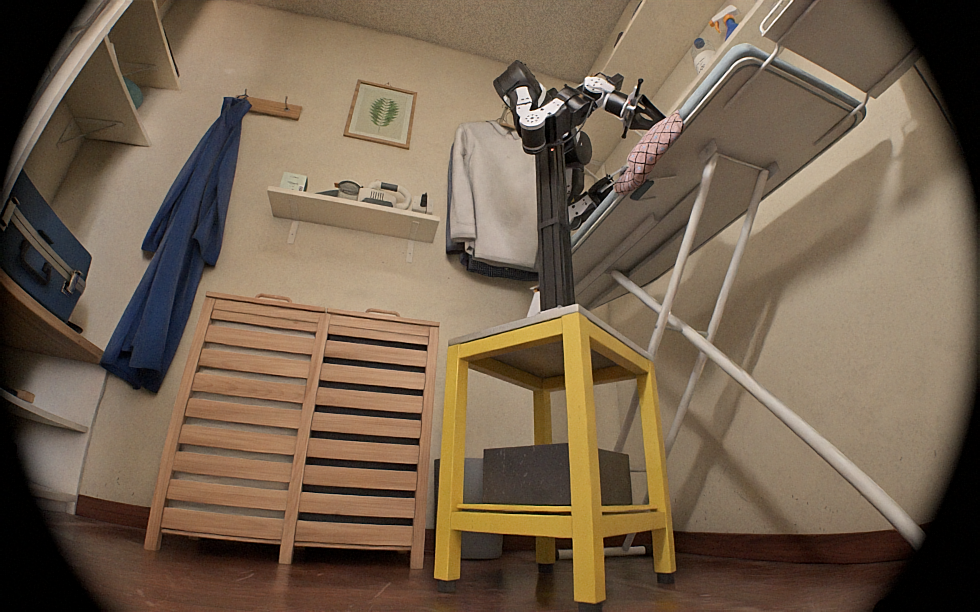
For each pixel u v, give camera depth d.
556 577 0.889
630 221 1.150
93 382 1.223
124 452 1.198
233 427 0.985
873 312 0.837
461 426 0.849
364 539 0.957
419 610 0.586
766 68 0.712
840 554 0.792
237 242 1.578
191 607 0.469
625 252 1.276
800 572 0.769
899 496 0.710
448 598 0.672
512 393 1.650
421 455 1.064
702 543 1.183
